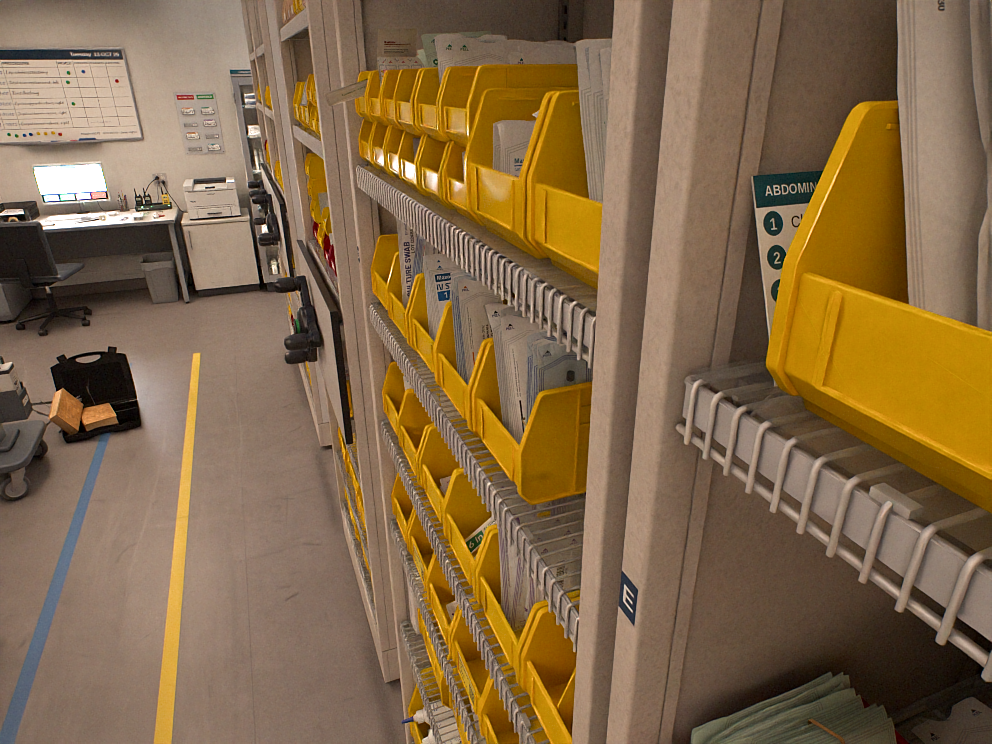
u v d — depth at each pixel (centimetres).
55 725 203.5
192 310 567.5
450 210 74.7
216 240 583.6
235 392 418.2
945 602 21.6
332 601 250.5
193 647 230.8
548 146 48.0
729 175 29.9
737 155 29.6
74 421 369.8
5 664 224.9
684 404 33.6
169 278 580.0
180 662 225.0
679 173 29.5
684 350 33.0
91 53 545.0
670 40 28.7
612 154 34.5
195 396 413.4
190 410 396.0
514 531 62.2
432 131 73.3
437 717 163.2
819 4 29.6
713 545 42.0
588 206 41.8
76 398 385.0
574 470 64.4
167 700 211.2
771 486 41.9
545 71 61.2
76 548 280.3
